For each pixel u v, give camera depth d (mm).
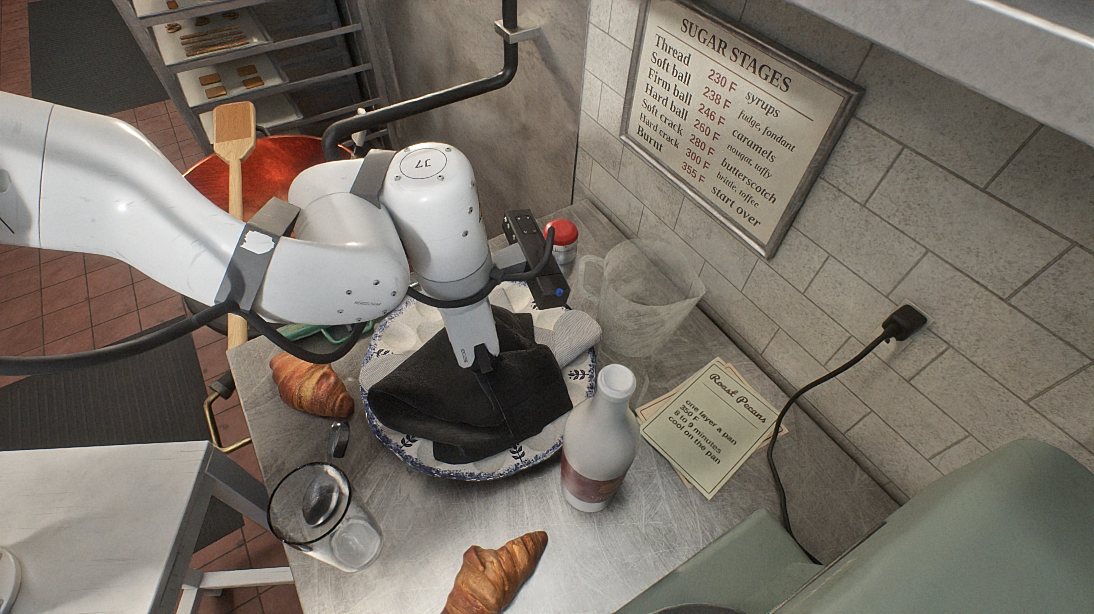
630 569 608
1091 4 188
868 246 559
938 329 531
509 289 825
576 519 642
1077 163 387
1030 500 286
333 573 599
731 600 556
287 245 313
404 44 1604
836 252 596
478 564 554
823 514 652
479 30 1127
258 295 320
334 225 360
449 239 419
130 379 1743
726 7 586
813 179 575
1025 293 451
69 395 1702
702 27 620
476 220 431
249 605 1347
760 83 585
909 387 588
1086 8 185
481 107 1294
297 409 712
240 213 1197
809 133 559
